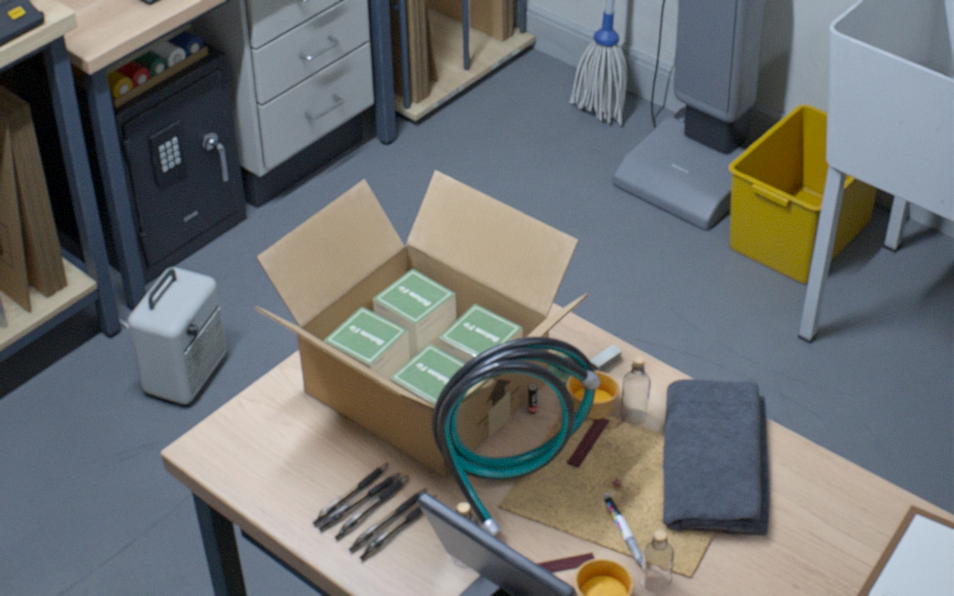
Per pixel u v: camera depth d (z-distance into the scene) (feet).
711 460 6.962
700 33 12.917
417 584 6.466
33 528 10.142
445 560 6.582
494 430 7.211
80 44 10.810
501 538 6.696
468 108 14.475
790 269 12.548
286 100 12.710
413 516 6.747
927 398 11.482
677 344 11.940
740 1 12.550
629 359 7.664
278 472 6.965
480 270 7.506
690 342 11.962
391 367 7.270
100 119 11.030
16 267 10.998
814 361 11.807
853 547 6.685
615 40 14.032
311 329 7.276
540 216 13.198
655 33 14.320
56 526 10.174
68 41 10.837
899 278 12.623
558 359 6.719
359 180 13.533
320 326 7.329
